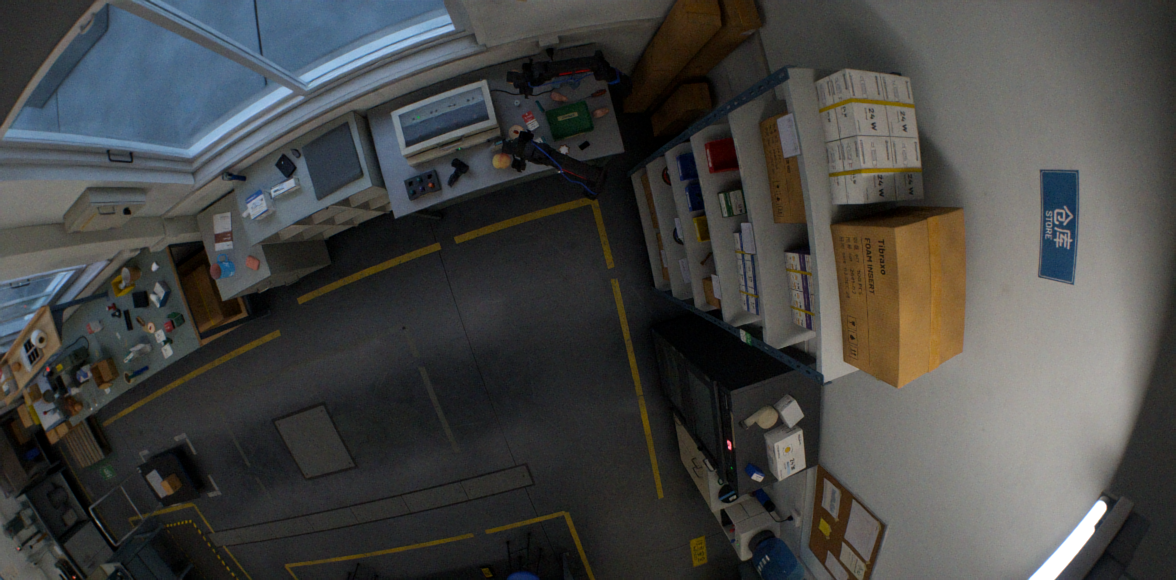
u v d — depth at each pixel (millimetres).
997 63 443
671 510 3459
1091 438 458
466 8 959
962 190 701
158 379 2317
